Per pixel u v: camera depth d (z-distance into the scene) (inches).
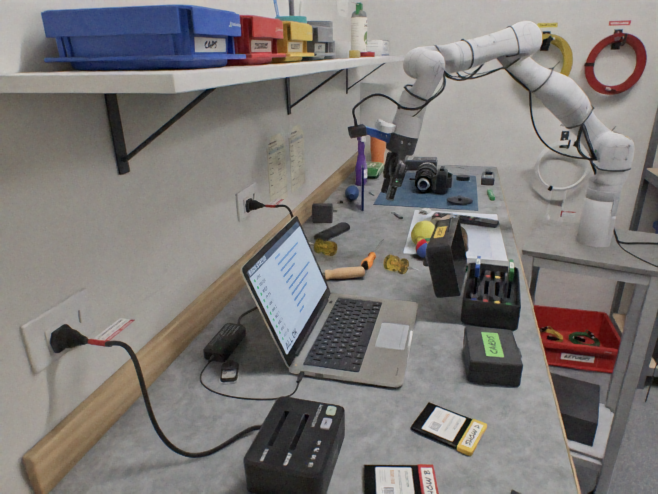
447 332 40.19
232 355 37.62
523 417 30.75
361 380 33.85
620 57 85.85
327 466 25.07
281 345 35.02
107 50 23.33
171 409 31.99
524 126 94.00
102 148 28.95
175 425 30.60
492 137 96.23
